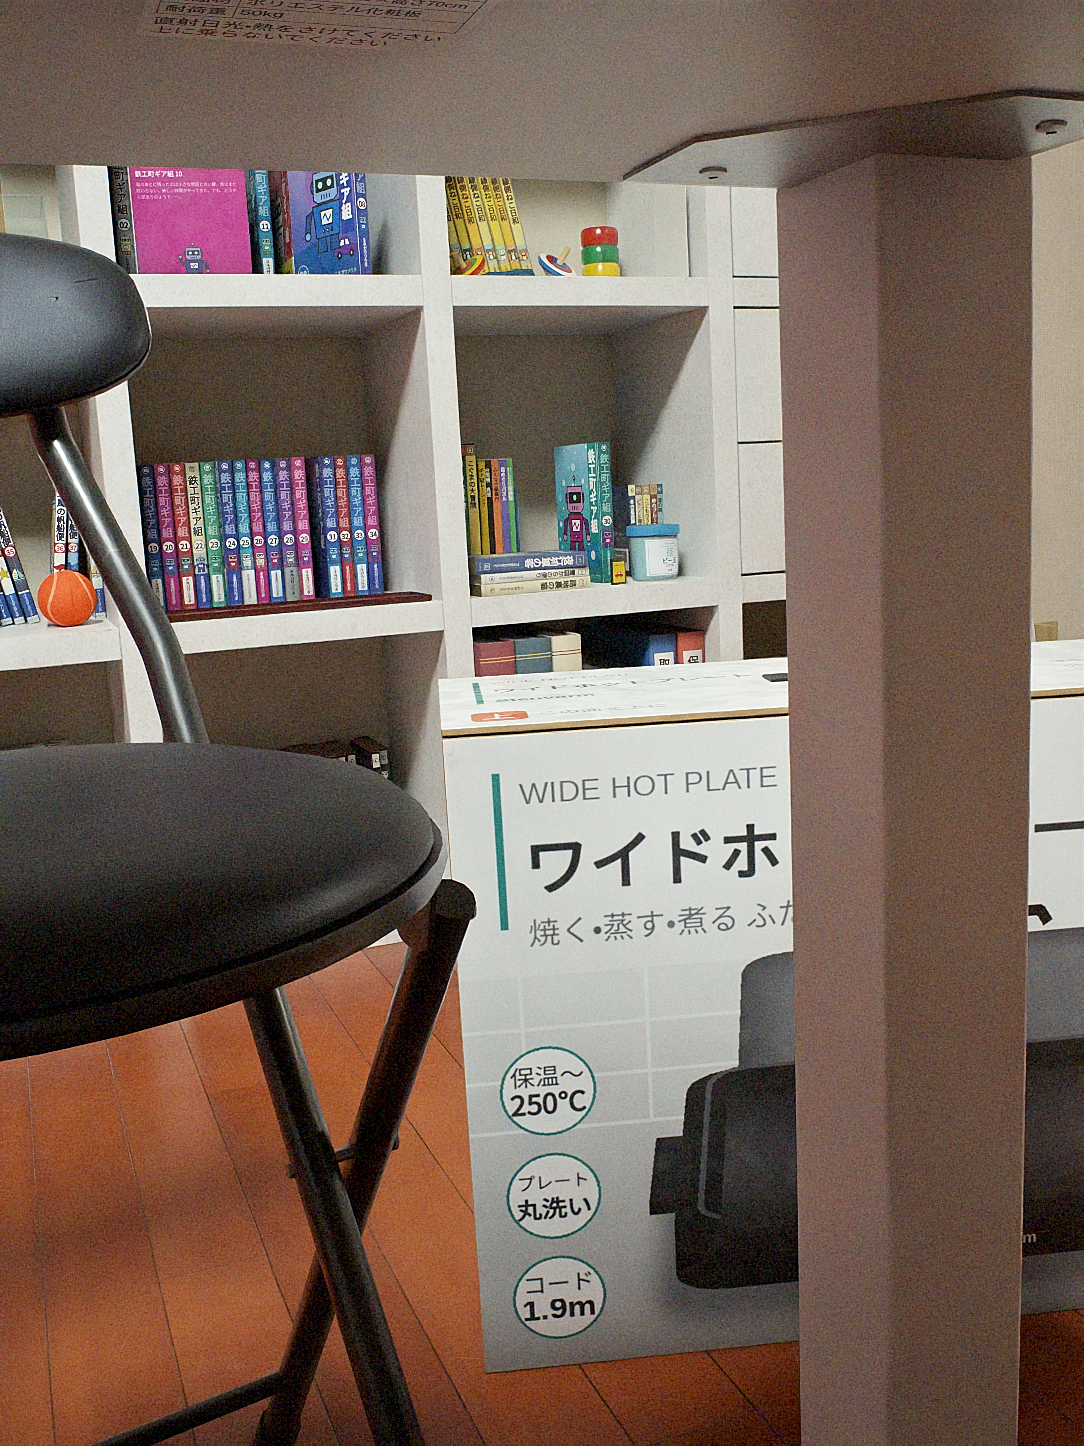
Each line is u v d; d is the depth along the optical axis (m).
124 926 0.345
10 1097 1.280
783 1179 0.838
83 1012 0.329
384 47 0.327
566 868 0.791
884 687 0.490
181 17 0.298
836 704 0.519
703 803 0.792
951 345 0.478
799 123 0.418
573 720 0.778
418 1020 0.512
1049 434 2.319
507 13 0.309
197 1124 1.206
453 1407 0.813
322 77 0.349
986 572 0.498
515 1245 0.829
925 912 0.510
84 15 0.294
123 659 1.502
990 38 0.343
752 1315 0.852
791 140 0.434
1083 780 0.811
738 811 0.795
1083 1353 0.829
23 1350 0.887
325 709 1.898
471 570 1.679
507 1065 0.809
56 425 0.666
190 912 0.356
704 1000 0.813
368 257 1.555
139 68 0.333
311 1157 0.557
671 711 0.789
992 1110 0.537
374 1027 1.408
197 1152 1.153
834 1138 0.555
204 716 1.836
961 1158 0.535
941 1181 0.532
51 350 0.651
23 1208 1.072
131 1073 1.322
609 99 0.384
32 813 0.420
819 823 0.540
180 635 1.522
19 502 1.710
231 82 0.349
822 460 0.509
